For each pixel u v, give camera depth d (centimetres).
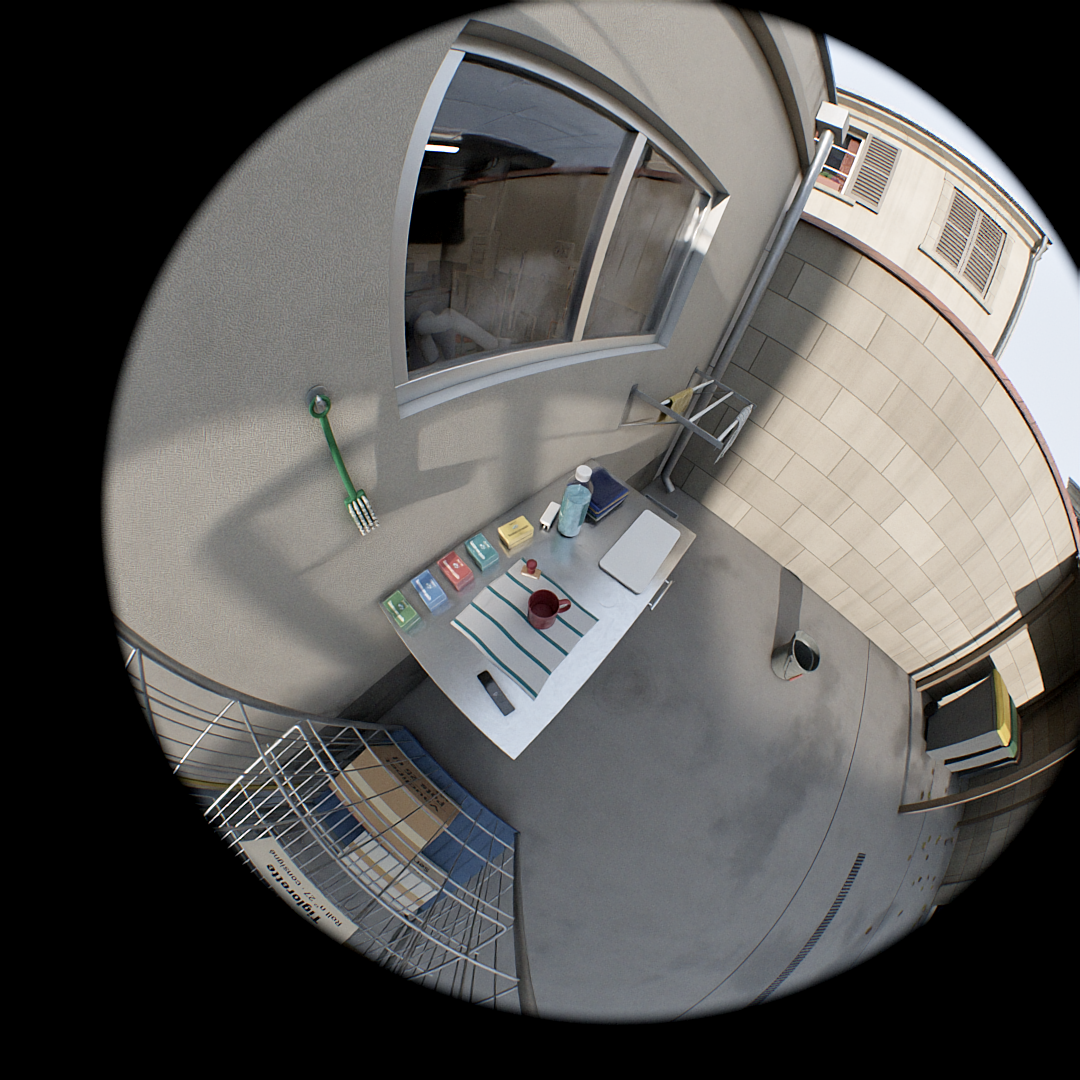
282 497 28.1
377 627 67.3
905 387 121.2
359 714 74.5
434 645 62.6
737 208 73.3
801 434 185.2
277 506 27.6
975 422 91.8
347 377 30.2
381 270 23.7
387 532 56.0
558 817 88.4
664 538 109.1
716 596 204.8
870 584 196.3
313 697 47.4
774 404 186.9
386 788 48.7
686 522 246.9
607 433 126.6
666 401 120.2
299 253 11.3
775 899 47.8
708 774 118.2
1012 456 73.9
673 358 130.4
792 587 232.4
